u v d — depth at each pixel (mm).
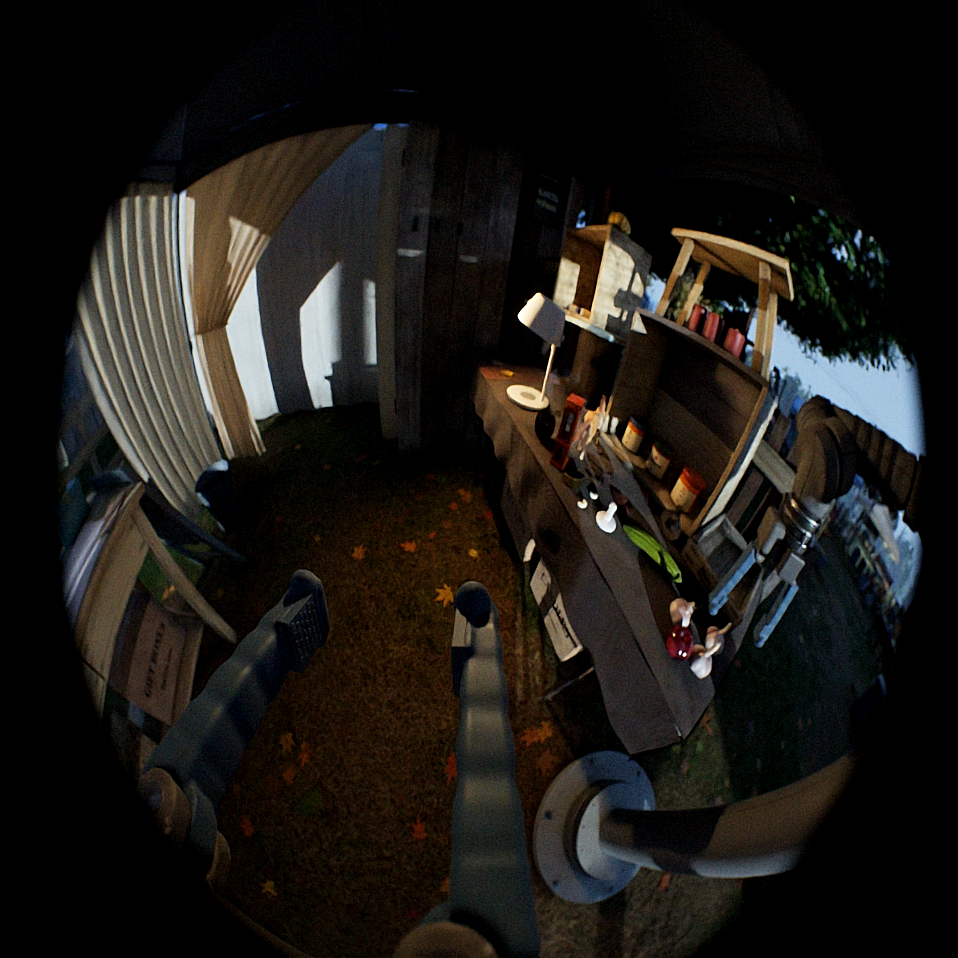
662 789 484
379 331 1342
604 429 888
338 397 2036
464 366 1438
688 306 595
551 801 502
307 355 1705
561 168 923
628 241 696
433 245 1060
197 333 712
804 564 124
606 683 405
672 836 169
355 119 552
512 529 1385
